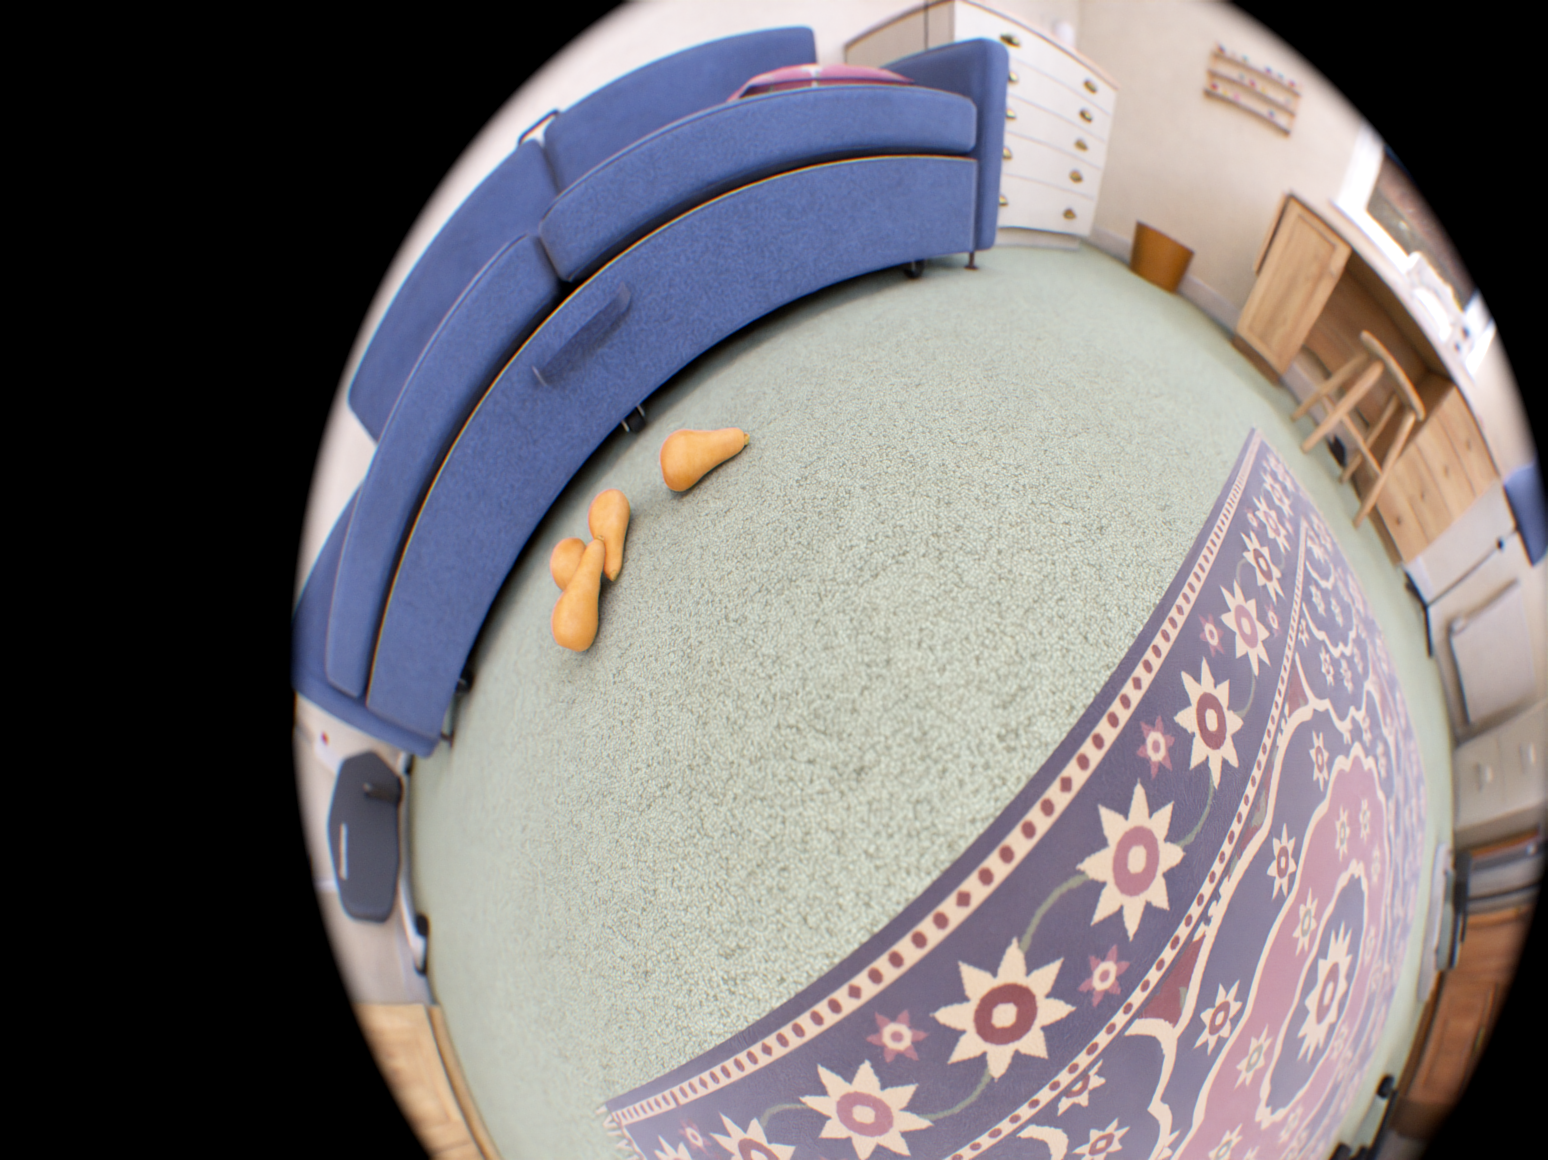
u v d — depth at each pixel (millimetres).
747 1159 116
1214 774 220
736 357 447
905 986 185
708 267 254
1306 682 242
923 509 300
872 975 187
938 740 241
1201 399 427
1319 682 242
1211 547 292
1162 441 356
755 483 321
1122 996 173
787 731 242
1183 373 459
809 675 255
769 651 261
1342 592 294
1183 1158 93
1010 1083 157
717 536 300
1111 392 386
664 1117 116
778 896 207
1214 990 161
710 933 194
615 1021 148
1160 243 645
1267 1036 125
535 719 240
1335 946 134
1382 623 290
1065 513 301
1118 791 221
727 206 192
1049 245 827
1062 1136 133
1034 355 408
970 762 236
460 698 246
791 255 327
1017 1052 166
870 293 515
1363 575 330
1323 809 194
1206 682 244
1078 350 429
